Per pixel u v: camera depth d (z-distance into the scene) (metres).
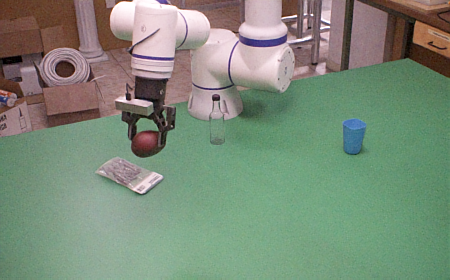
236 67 1.894
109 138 1.928
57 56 3.538
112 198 1.617
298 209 1.556
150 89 1.355
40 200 1.614
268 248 1.416
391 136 1.907
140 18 1.312
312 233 1.464
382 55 3.795
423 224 1.489
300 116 2.048
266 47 1.821
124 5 1.495
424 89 2.235
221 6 5.263
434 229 1.470
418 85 2.270
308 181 1.677
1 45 3.828
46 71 3.488
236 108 2.048
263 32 1.805
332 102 2.146
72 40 4.685
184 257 1.391
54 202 1.604
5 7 4.361
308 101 2.157
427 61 3.519
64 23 4.597
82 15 4.448
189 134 1.943
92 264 1.375
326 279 1.316
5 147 1.885
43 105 3.911
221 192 1.634
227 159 1.794
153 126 1.999
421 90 2.228
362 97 2.180
